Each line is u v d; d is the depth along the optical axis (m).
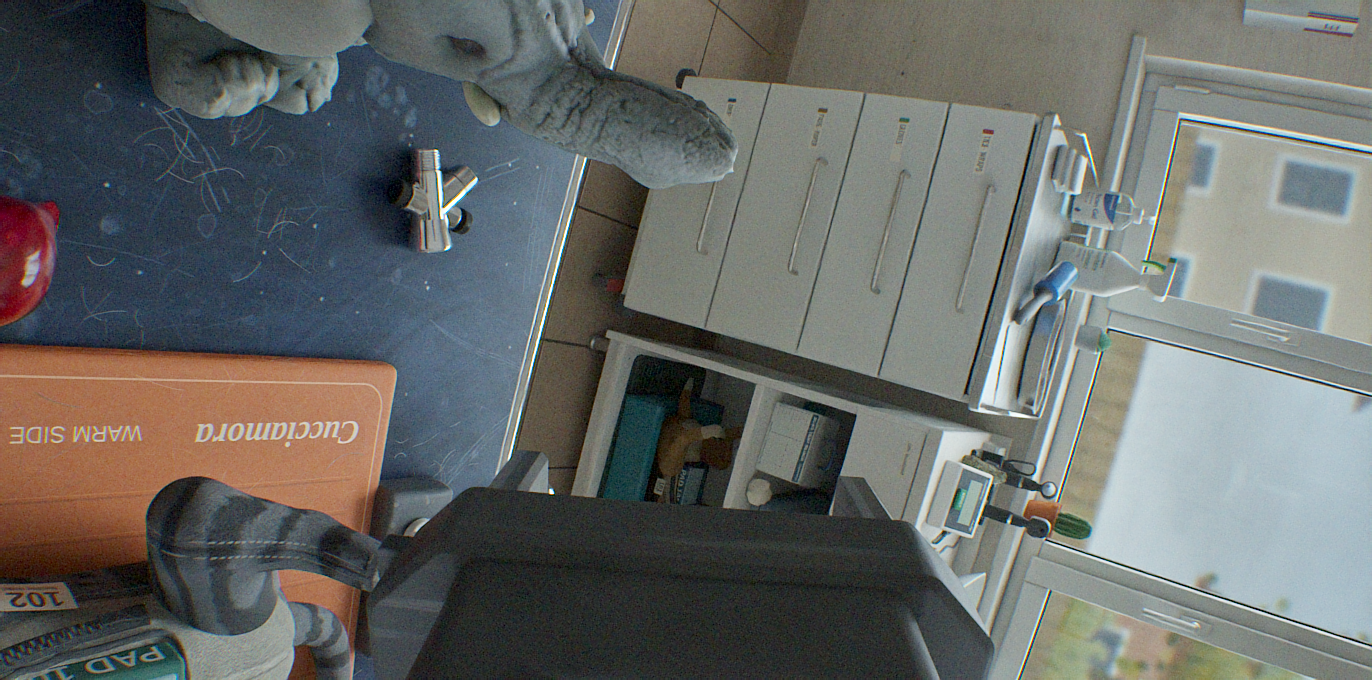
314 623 0.475
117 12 0.337
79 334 0.364
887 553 0.151
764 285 1.600
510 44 0.303
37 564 0.353
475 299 0.593
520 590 0.133
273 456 0.465
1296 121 1.618
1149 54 1.727
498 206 0.587
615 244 1.902
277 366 0.455
